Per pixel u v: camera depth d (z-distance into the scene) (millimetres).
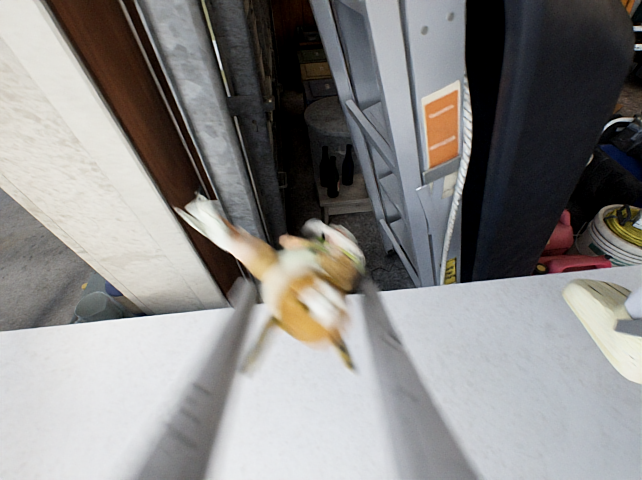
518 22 296
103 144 287
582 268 1187
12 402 355
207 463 51
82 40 243
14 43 219
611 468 291
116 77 286
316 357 376
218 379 58
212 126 359
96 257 426
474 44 769
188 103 335
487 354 370
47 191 331
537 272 1143
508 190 542
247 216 483
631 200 1443
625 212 1302
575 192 1742
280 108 2856
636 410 323
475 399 337
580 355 364
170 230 388
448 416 326
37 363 386
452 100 444
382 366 63
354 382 354
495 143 423
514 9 293
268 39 2184
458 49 392
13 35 216
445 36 376
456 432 316
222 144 379
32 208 349
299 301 54
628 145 1627
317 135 1476
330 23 664
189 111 342
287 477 297
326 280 61
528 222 675
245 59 665
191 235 426
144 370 374
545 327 390
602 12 354
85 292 1027
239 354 72
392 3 337
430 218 626
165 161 370
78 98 253
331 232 72
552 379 347
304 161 2220
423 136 479
